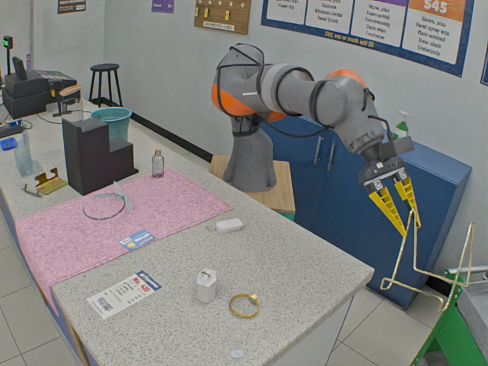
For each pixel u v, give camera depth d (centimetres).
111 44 428.7
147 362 63.0
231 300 79.2
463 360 100.6
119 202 108.7
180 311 75.8
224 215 109.5
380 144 76.8
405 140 75.5
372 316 199.6
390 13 190.2
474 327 98.8
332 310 81.9
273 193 163.2
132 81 412.4
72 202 105.5
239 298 81.3
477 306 108.5
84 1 394.7
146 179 122.4
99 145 107.7
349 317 198.3
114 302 75.0
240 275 88.0
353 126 80.6
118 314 72.3
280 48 255.0
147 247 92.9
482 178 181.3
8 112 174.2
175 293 80.3
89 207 104.4
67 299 73.1
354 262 95.9
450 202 165.3
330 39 224.9
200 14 298.0
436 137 195.8
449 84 180.2
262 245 99.0
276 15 247.4
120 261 86.9
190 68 331.1
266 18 254.3
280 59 258.1
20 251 168.5
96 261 84.9
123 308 73.9
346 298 85.9
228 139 322.4
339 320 98.2
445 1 163.9
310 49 238.1
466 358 99.3
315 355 97.6
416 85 194.9
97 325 68.6
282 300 81.9
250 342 70.6
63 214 99.6
